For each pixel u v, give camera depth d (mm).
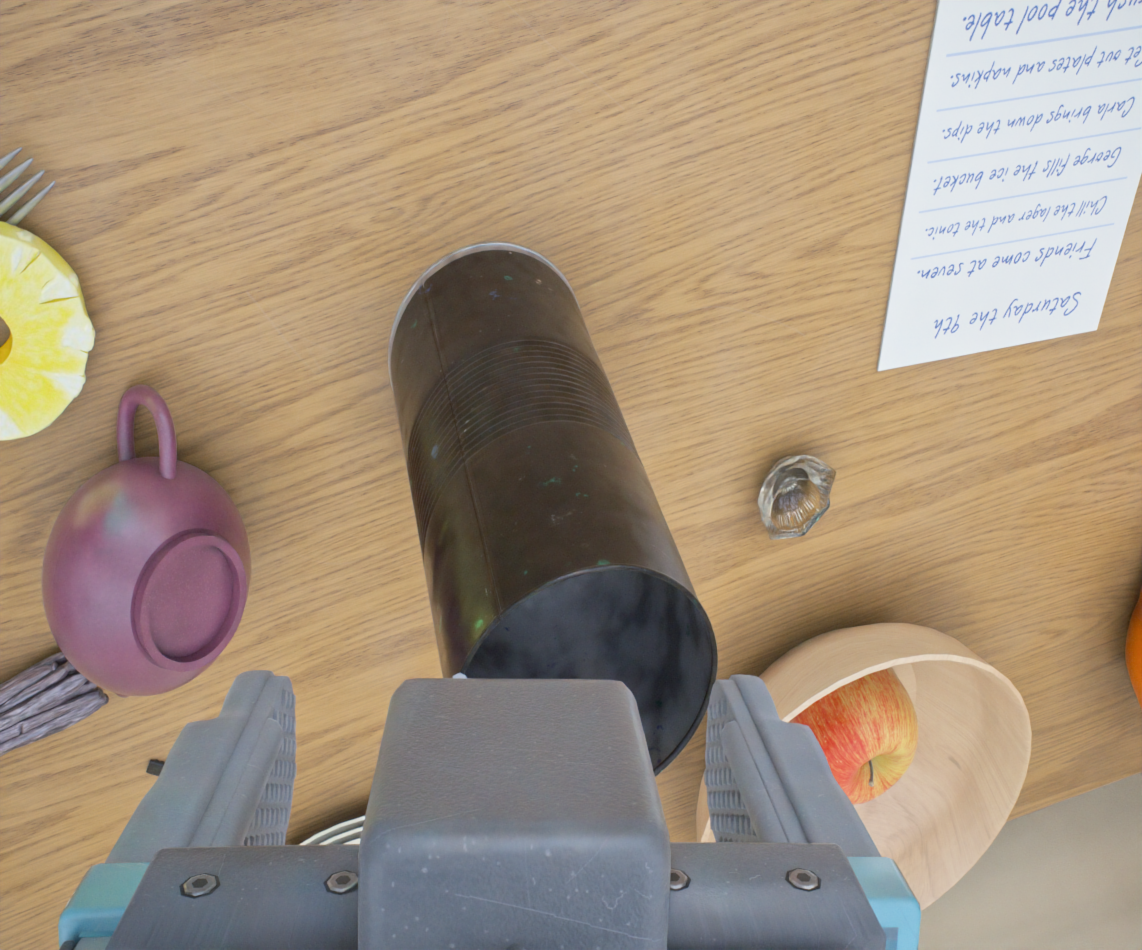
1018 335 630
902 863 780
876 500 669
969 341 622
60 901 653
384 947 107
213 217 477
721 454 618
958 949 870
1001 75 543
